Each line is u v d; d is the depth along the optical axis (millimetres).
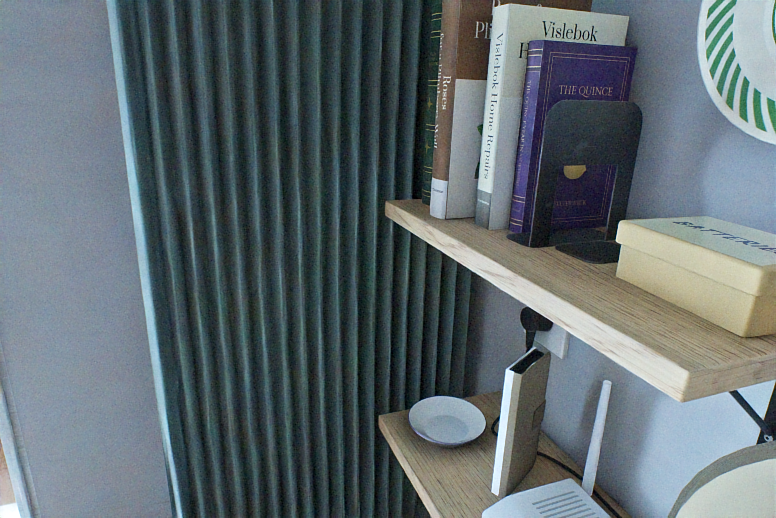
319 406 776
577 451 665
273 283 707
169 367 691
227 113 602
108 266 752
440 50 527
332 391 790
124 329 788
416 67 668
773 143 391
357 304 742
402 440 699
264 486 816
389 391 807
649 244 361
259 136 649
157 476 884
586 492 586
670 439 529
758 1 404
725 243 333
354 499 856
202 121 601
